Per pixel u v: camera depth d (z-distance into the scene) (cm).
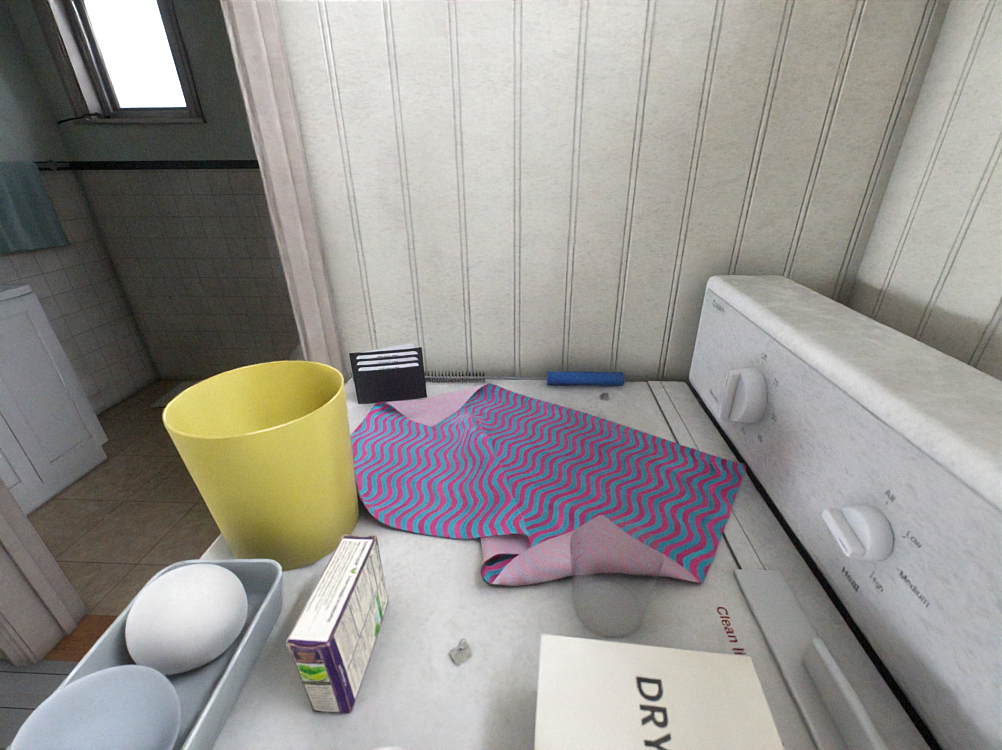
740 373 48.4
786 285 58.3
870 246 64.0
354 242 68.2
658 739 23.0
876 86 56.2
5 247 192.7
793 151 59.8
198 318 263.9
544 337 73.6
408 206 65.4
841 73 55.8
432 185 64.0
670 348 73.4
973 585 24.8
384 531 43.9
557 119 59.5
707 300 63.4
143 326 268.1
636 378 76.1
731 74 56.4
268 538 37.3
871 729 25.7
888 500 30.8
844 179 61.0
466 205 65.0
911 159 57.3
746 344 51.7
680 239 65.6
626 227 65.2
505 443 56.9
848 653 32.8
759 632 34.3
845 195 61.9
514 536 42.7
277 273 249.2
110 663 30.3
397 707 29.8
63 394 184.8
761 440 47.9
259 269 248.7
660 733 23.2
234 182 228.8
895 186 59.8
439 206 65.2
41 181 206.8
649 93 57.7
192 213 236.8
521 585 38.2
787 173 61.1
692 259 66.8
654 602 36.7
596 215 64.7
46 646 126.0
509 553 39.5
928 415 29.2
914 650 28.6
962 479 25.8
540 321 72.4
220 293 256.2
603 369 75.7
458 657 32.4
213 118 216.1
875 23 53.4
